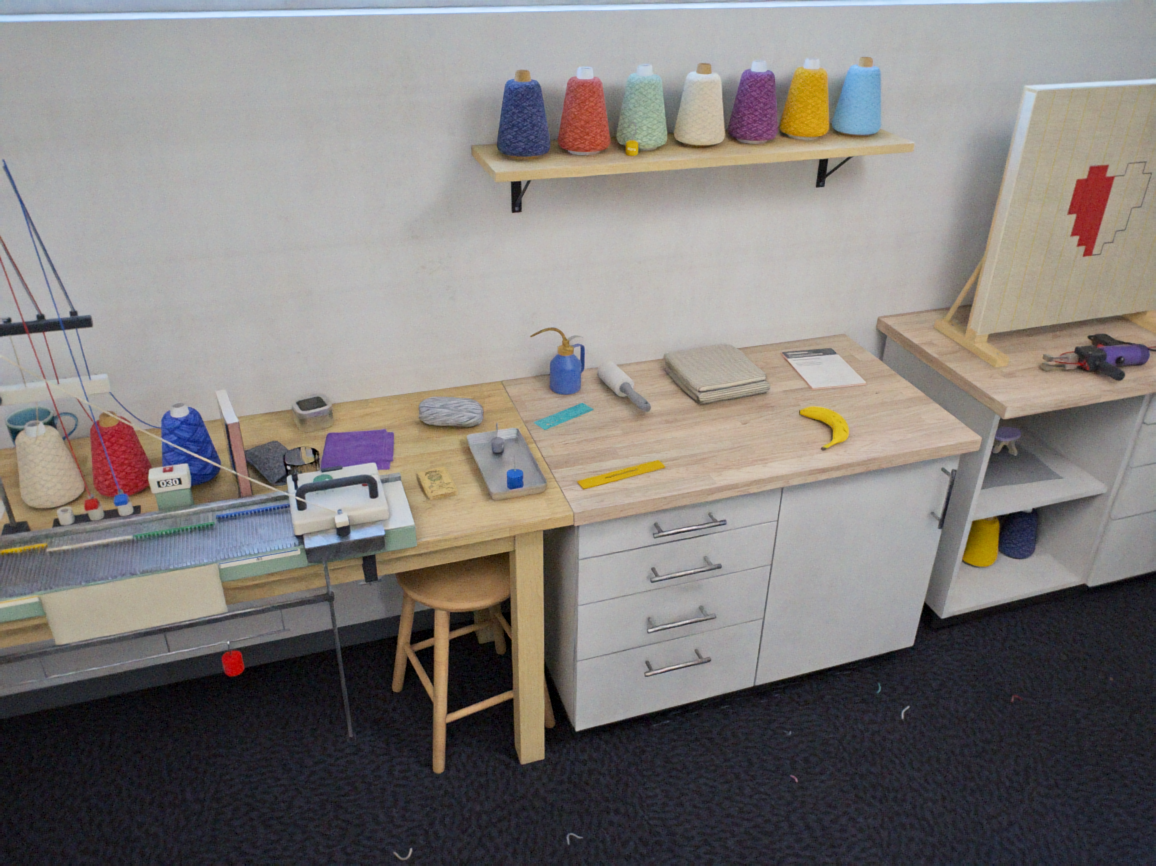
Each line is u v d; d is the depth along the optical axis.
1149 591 2.981
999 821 2.245
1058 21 2.478
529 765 2.348
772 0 2.292
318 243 2.121
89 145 1.881
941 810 2.267
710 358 2.478
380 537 1.762
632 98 2.069
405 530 1.810
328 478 1.838
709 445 2.194
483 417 2.277
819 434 2.250
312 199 2.071
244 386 2.224
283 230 2.083
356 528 1.772
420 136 2.083
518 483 2.002
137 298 2.050
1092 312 2.634
